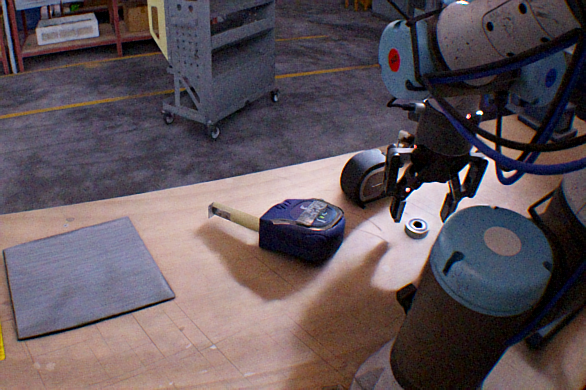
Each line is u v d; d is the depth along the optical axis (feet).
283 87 10.798
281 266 1.640
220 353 1.292
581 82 8.402
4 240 1.853
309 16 17.996
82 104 10.550
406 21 0.958
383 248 1.657
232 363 1.251
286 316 1.409
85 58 14.028
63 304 1.493
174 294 1.532
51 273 1.642
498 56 0.732
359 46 13.834
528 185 1.872
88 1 19.053
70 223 1.962
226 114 8.529
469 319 0.643
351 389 1.028
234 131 8.827
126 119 9.631
